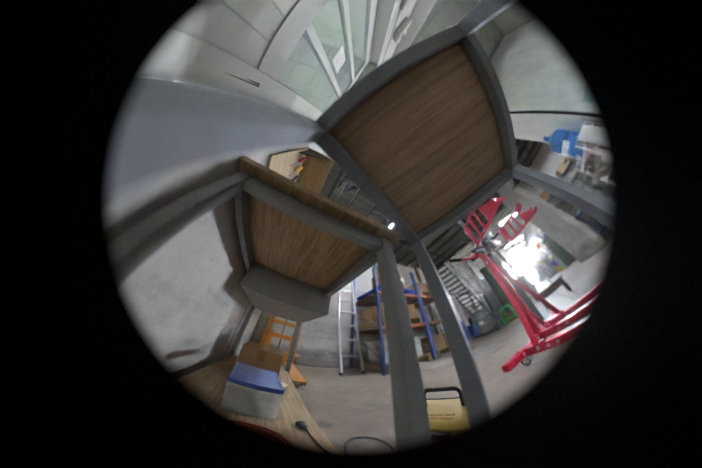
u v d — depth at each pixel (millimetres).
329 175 2947
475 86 167
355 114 226
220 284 309
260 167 278
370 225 357
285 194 307
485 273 3234
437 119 222
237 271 451
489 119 201
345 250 415
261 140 78
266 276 487
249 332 871
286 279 538
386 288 243
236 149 60
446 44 114
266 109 71
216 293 281
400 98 206
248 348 300
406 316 181
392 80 187
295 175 791
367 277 3398
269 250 439
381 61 968
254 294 438
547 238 2207
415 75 177
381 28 456
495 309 3153
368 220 363
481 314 1708
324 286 581
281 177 299
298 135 132
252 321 941
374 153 267
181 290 118
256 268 485
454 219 320
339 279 517
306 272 509
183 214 102
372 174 291
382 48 679
